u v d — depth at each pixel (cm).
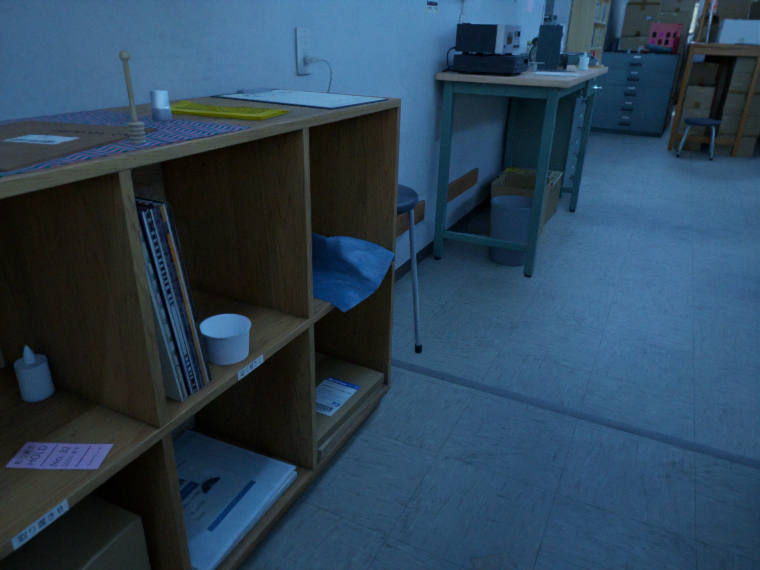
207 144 80.1
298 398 125.5
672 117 802.2
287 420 129.6
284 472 127.9
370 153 140.5
